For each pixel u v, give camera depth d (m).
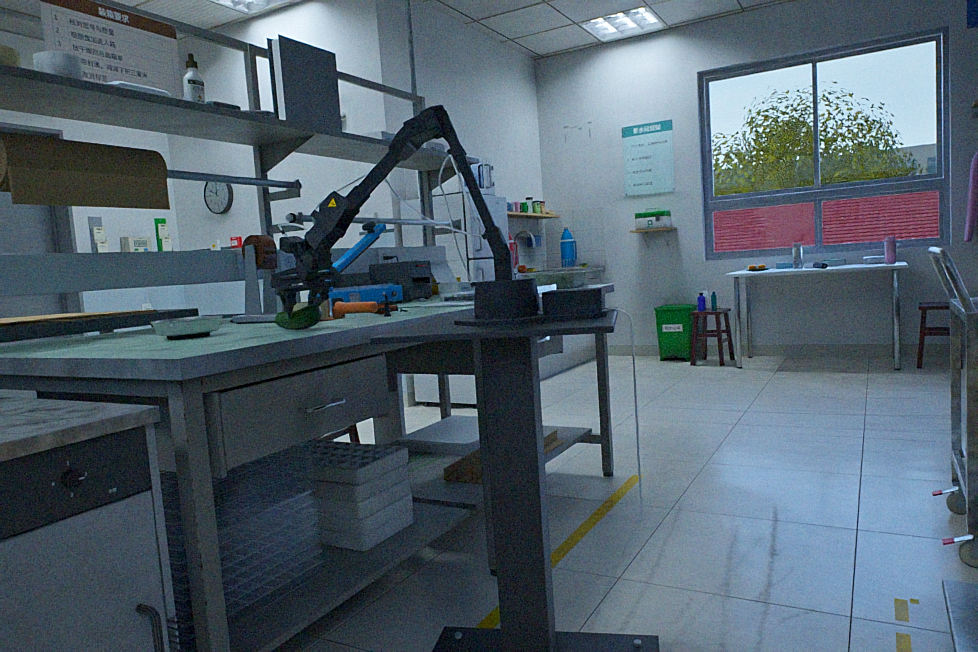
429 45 5.071
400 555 1.809
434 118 1.335
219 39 2.248
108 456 1.046
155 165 1.833
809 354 5.747
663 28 5.978
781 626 1.712
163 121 1.947
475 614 1.876
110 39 1.920
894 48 5.322
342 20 4.675
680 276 6.192
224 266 2.186
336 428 1.463
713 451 3.236
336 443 2.148
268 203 2.414
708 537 2.272
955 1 5.007
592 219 6.530
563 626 1.784
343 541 1.877
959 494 2.297
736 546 2.189
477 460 2.512
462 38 5.479
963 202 5.120
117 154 1.748
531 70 6.572
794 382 4.714
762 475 2.849
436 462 2.653
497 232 1.356
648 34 6.086
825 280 5.627
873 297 5.474
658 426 3.775
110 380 1.240
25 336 1.799
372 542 1.870
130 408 1.092
